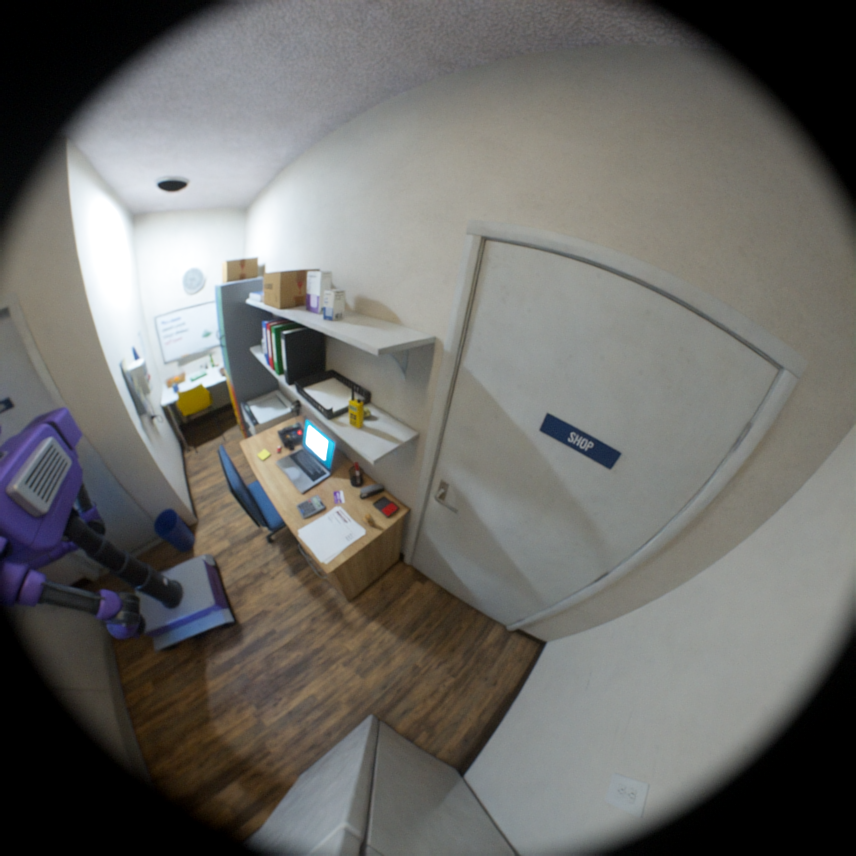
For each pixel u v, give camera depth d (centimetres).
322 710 59.3
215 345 216.8
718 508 35.1
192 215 111.0
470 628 125.1
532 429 71.0
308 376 122.3
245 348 155.3
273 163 80.7
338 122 53.1
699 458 38.5
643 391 46.2
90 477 51.3
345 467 145.0
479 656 106.3
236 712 38.6
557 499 73.1
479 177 46.5
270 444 145.8
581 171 31.1
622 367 48.2
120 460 69.2
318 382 120.5
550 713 45.6
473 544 109.1
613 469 57.7
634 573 58.9
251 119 34.2
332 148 66.1
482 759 38.5
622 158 23.1
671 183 19.6
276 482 122.2
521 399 69.9
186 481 154.6
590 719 29.6
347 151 63.2
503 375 70.7
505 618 122.3
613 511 60.7
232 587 106.6
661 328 37.9
